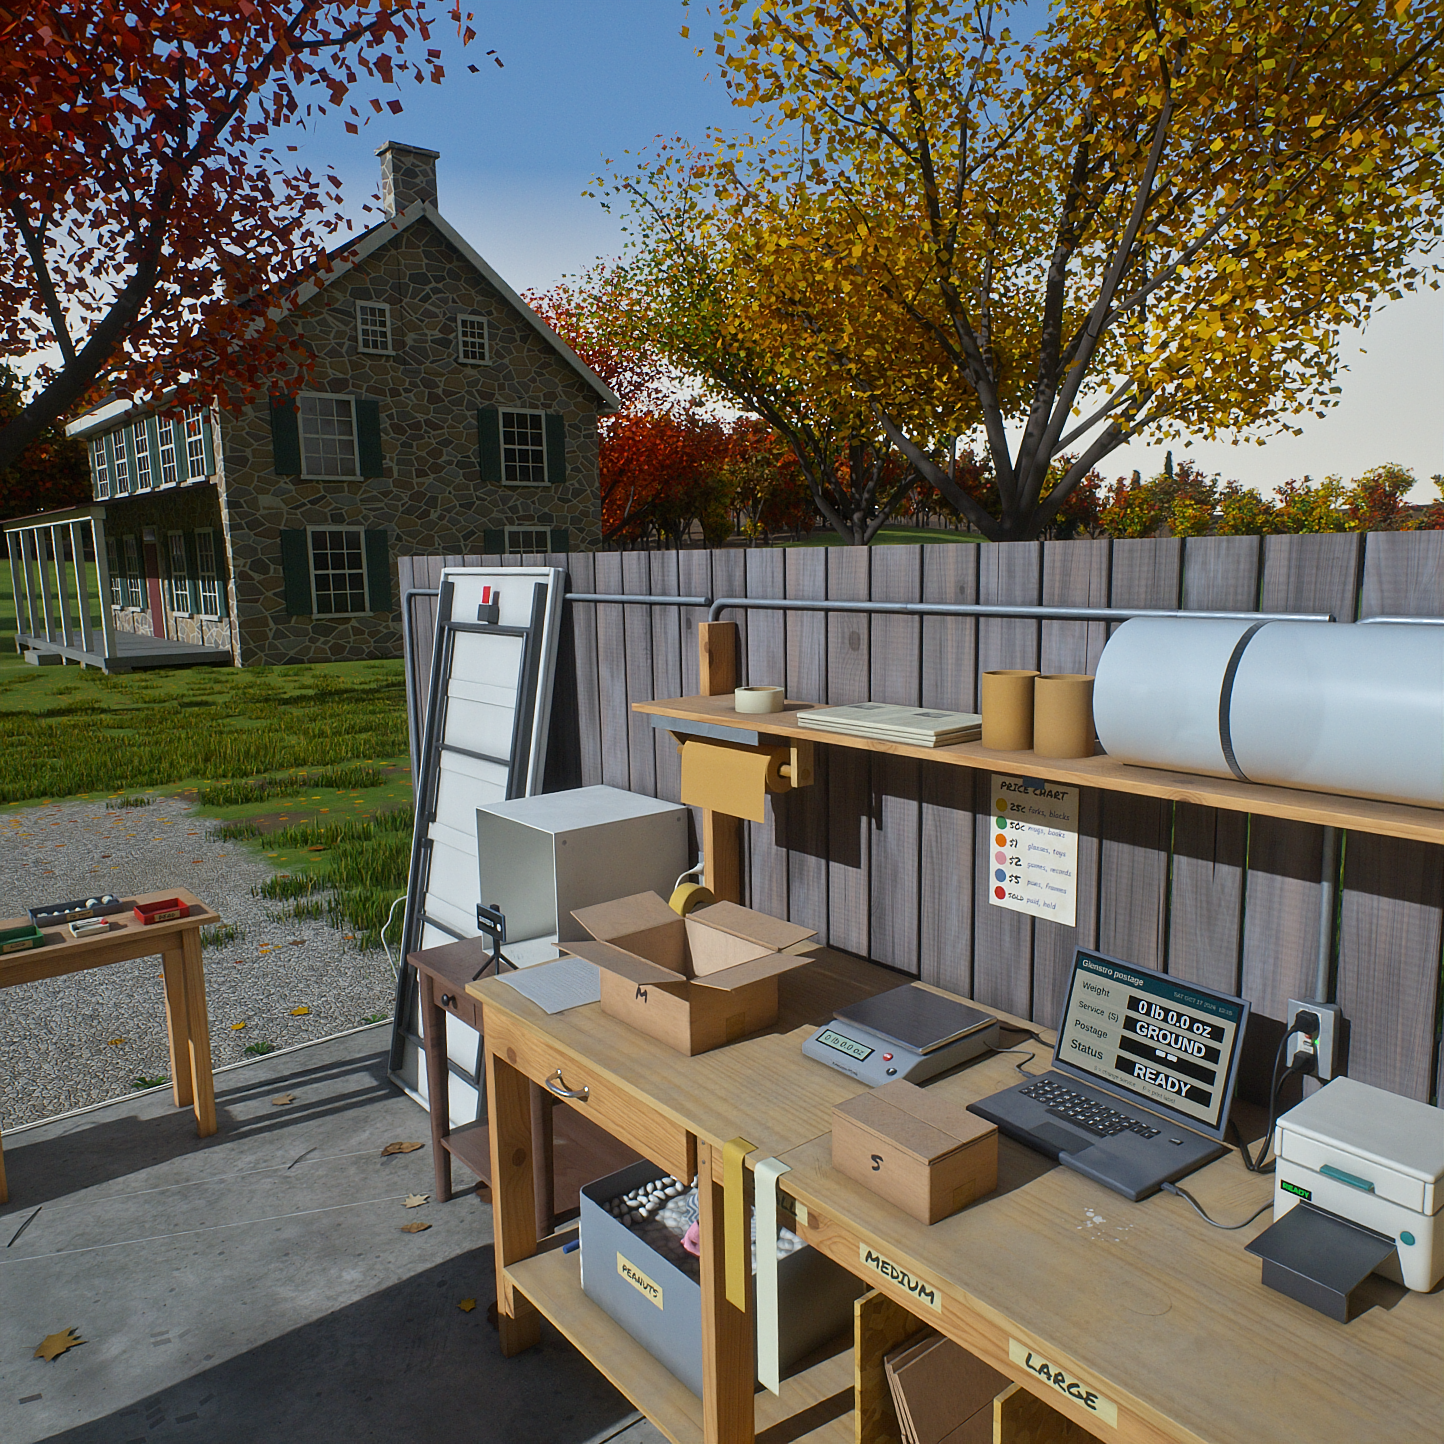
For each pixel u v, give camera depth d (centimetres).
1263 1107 190.5
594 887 289.5
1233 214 1384.5
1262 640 158.9
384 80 1168.5
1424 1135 149.4
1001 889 228.1
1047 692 188.4
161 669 2052.5
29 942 329.0
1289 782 159.0
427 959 313.0
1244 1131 182.9
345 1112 380.9
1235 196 1429.7
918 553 235.6
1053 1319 139.4
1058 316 1740.3
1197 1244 153.8
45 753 1108.3
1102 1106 187.5
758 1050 215.0
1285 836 183.2
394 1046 396.6
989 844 229.7
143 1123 377.3
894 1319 178.7
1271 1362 132.0
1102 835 211.0
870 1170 166.9
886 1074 197.7
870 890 259.2
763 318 2003.2
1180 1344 134.9
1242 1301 142.4
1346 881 176.7
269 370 1542.1
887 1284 160.2
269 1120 376.9
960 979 239.7
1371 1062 177.1
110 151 1144.7
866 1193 166.8
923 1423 174.9
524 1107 258.4
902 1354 178.6
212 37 1001.7
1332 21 1296.3
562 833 281.5
